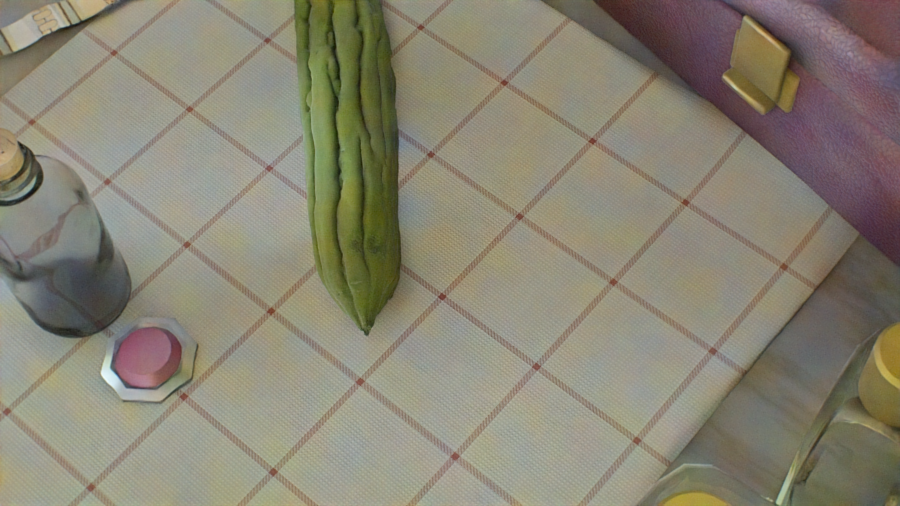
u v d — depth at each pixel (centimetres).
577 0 61.1
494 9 61.0
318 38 55.8
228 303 54.5
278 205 56.6
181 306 54.5
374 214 52.1
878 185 51.6
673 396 51.9
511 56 59.7
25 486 51.1
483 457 51.0
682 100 58.1
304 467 51.1
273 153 57.8
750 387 52.0
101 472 51.3
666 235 55.2
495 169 57.0
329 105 54.1
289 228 56.0
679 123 57.6
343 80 54.5
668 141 57.3
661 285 54.1
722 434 51.1
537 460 50.9
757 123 55.8
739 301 53.7
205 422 52.1
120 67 60.2
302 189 56.9
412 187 56.7
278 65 60.0
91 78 60.0
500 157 57.3
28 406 52.7
